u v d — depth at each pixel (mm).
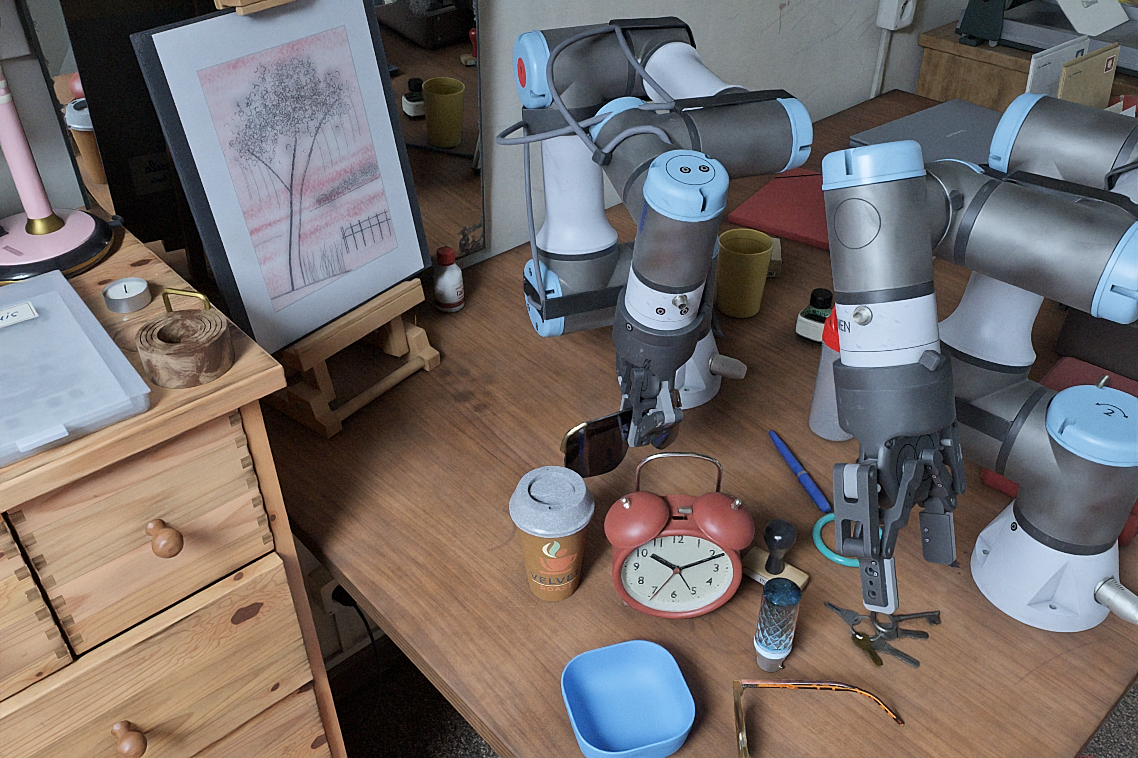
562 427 1122
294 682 957
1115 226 592
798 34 1750
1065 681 836
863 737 792
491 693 828
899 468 624
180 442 760
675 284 758
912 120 1835
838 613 897
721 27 1598
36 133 964
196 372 745
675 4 1500
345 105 1057
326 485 1042
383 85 1093
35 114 956
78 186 1014
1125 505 815
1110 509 814
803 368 1216
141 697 830
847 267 611
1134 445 777
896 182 588
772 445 1094
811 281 1392
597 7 1394
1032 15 2021
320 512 1008
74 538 733
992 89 1972
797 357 1236
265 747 985
